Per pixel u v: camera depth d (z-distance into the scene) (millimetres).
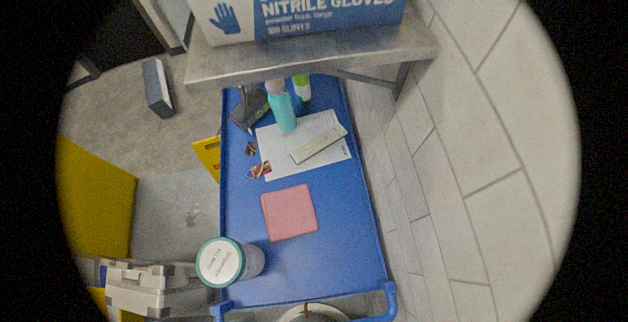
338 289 615
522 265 174
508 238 191
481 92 202
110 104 2058
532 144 155
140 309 853
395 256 573
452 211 286
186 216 1585
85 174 1188
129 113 1990
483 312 233
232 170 769
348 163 758
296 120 794
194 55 263
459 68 227
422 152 348
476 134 220
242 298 615
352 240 664
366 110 639
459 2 202
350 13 247
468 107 225
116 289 884
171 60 2228
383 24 264
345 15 249
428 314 397
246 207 717
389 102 453
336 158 767
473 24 192
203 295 1211
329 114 836
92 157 1260
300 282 626
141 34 2014
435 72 274
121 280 889
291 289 620
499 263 205
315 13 243
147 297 874
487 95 195
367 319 512
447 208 298
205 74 249
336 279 625
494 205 207
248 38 262
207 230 1541
